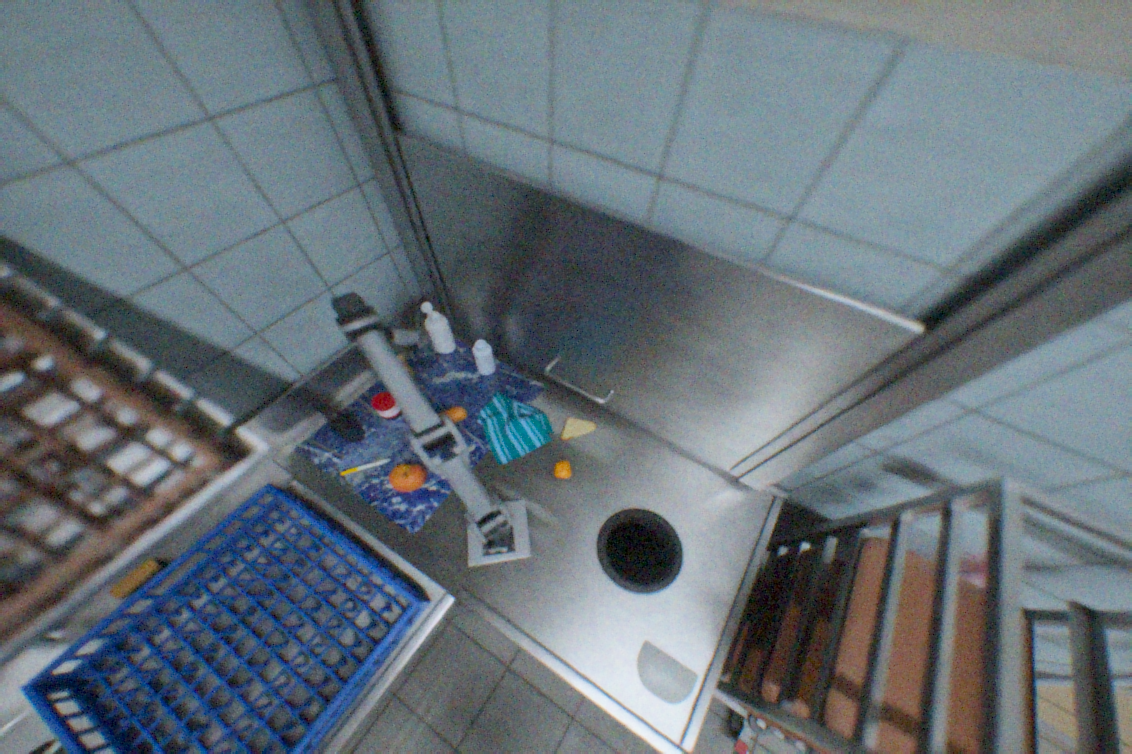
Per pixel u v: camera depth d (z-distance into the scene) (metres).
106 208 0.578
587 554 0.950
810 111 0.429
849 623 0.733
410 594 0.801
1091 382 0.483
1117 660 0.854
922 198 0.435
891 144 0.415
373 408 1.157
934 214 0.440
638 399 1.031
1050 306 0.410
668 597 0.904
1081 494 0.603
